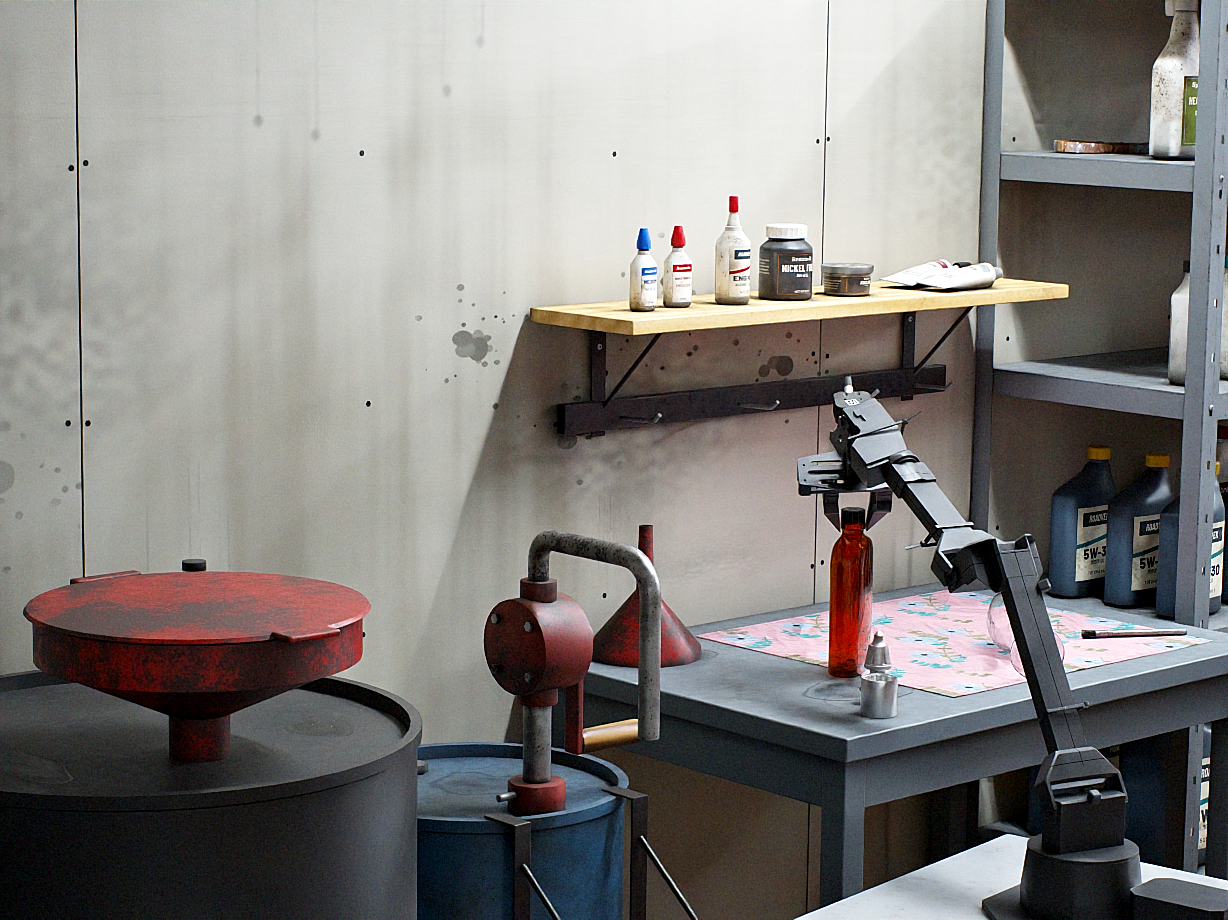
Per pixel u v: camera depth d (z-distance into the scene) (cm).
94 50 330.7
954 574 334.9
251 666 280.6
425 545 372.0
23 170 326.4
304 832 284.3
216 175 343.8
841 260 417.2
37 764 292.6
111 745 300.7
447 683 377.3
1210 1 401.4
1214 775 401.8
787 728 350.0
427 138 364.3
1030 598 330.5
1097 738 379.1
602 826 340.9
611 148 385.1
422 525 371.3
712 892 415.2
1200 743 417.8
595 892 341.0
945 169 429.8
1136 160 416.1
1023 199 442.5
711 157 397.5
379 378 363.8
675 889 338.0
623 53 384.5
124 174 335.3
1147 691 381.2
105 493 338.8
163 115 337.9
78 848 277.2
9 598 331.9
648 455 396.4
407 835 300.4
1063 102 446.0
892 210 423.1
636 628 380.6
